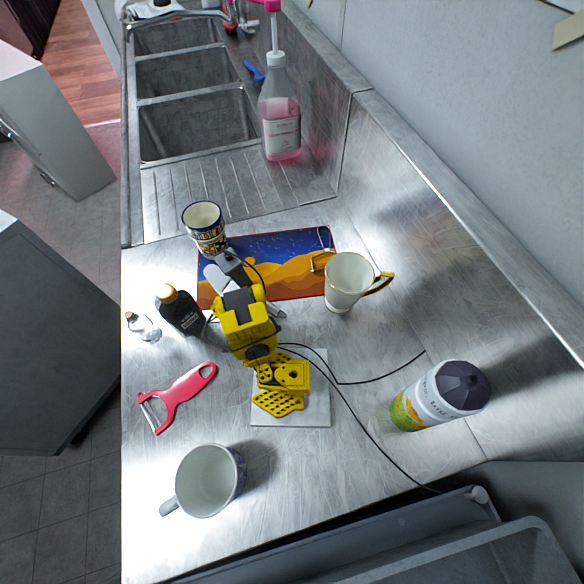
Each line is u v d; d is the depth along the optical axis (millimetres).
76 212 2102
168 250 693
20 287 813
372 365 530
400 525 467
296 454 463
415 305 529
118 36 2250
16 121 1666
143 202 789
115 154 2445
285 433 479
